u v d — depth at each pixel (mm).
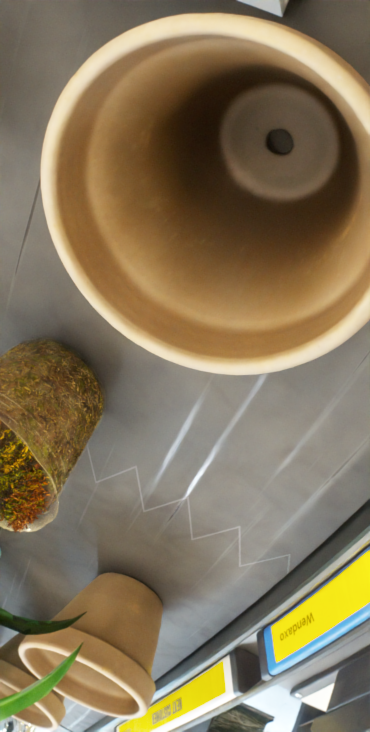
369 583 326
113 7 235
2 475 301
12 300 360
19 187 311
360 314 168
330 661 454
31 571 555
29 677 538
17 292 354
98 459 412
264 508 376
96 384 363
